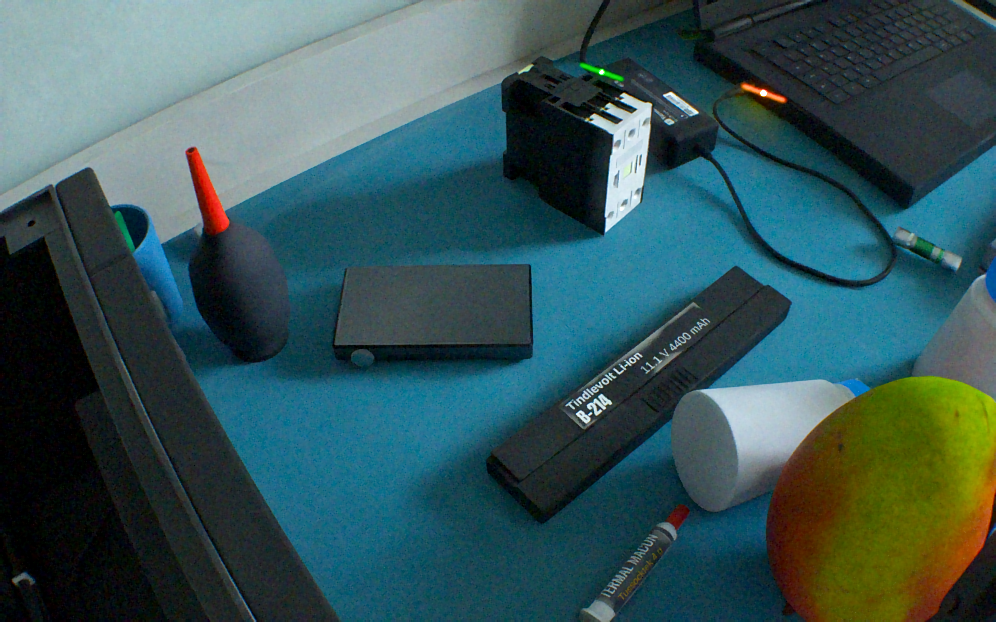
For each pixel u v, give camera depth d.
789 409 0.387
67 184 0.313
